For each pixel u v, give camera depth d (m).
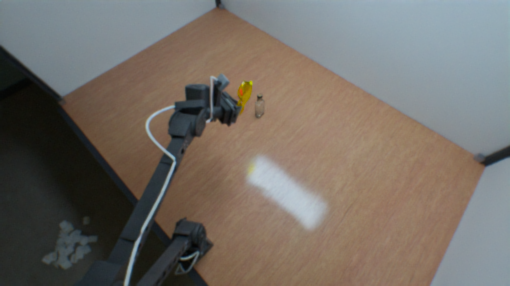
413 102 1.083
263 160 1.035
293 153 1.052
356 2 0.964
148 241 1.547
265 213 0.921
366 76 1.168
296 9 1.195
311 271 0.822
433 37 0.855
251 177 0.996
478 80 0.846
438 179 0.989
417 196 0.953
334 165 1.022
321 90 1.235
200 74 1.295
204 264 0.834
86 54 1.182
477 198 0.912
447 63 0.880
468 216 0.883
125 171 1.011
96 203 1.673
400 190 0.966
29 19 0.945
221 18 1.547
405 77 1.030
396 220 0.907
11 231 1.581
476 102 0.899
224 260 0.840
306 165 1.023
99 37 1.179
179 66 1.327
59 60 1.110
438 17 0.806
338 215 0.917
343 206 0.934
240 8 1.490
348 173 1.004
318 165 1.022
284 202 0.943
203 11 1.556
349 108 1.176
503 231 0.693
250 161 1.033
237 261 0.838
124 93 1.229
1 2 0.861
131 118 1.149
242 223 0.903
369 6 0.939
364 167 1.017
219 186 0.977
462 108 0.949
